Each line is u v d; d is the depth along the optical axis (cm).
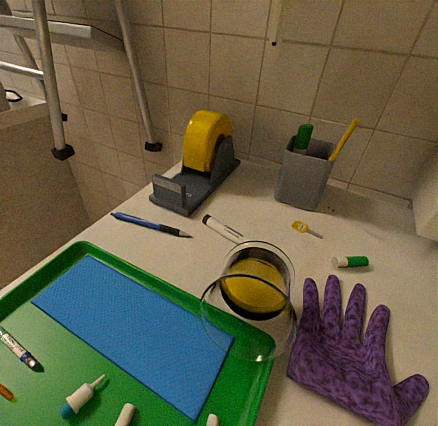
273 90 46.5
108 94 66.6
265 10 40.4
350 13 35.9
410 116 39.0
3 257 85.7
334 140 46.2
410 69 36.1
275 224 41.0
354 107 41.9
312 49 40.3
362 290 31.5
